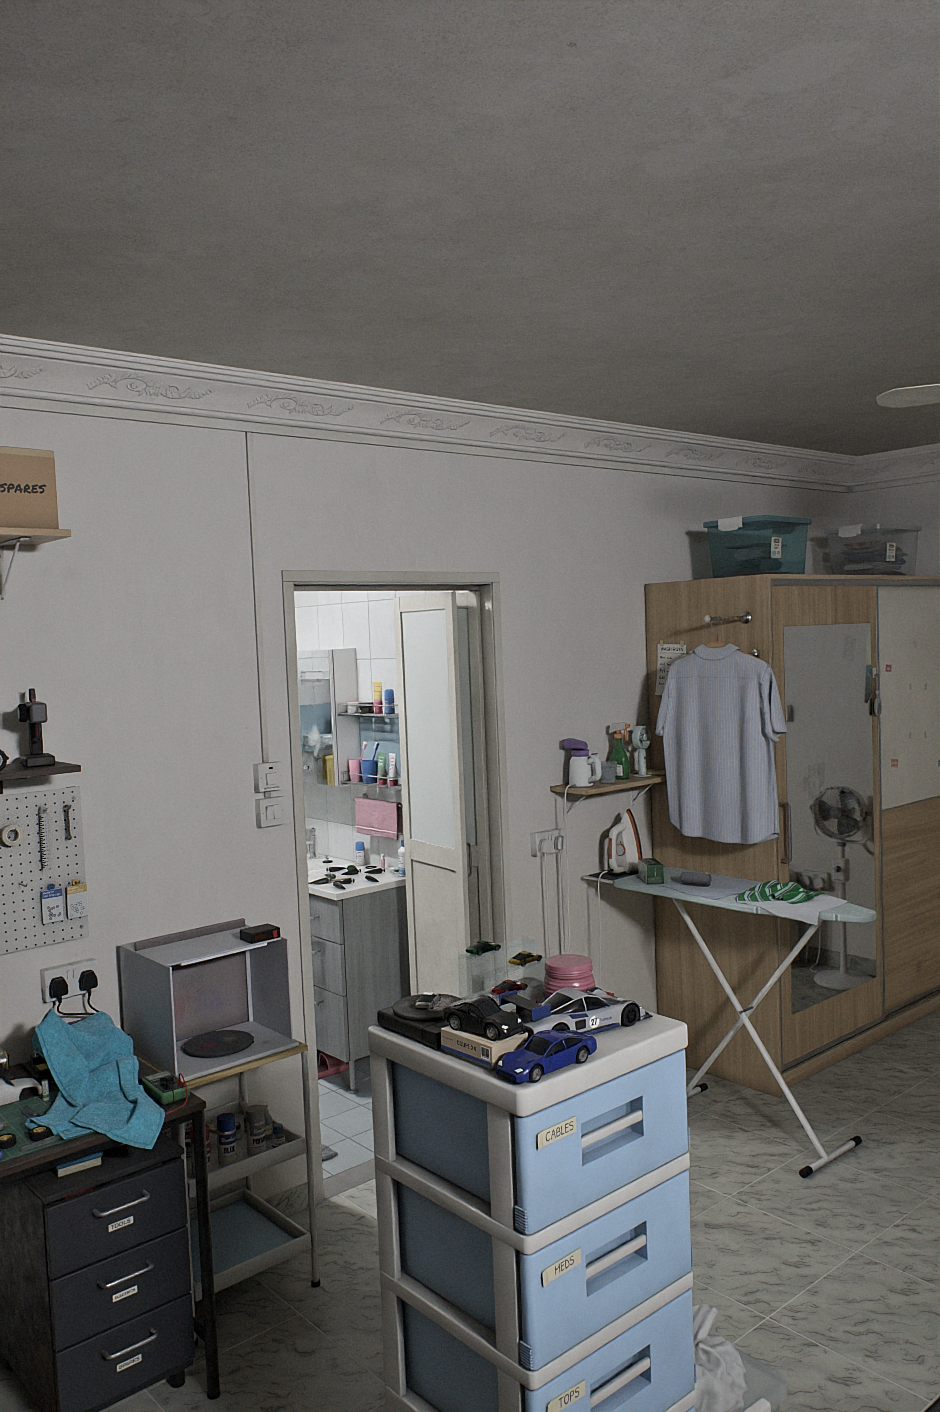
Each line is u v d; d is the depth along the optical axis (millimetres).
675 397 3875
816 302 2795
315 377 3373
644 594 4606
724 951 4413
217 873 3346
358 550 3659
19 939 2944
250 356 3097
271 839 3466
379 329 2880
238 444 3363
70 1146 2439
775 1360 2745
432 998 1939
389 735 4713
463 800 4063
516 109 1704
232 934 3178
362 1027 4451
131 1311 2612
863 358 3411
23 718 2812
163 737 3223
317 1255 3141
